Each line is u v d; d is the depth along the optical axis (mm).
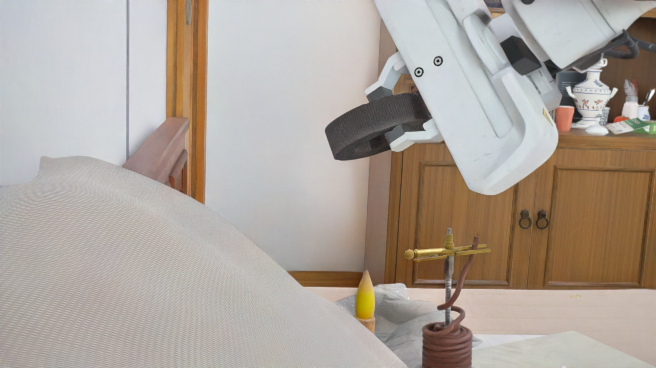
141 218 285
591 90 2716
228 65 2809
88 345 179
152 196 375
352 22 2823
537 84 678
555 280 2598
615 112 2957
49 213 261
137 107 1088
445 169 2497
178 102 1515
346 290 1294
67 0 654
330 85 2855
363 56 2848
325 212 2937
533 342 1102
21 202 268
